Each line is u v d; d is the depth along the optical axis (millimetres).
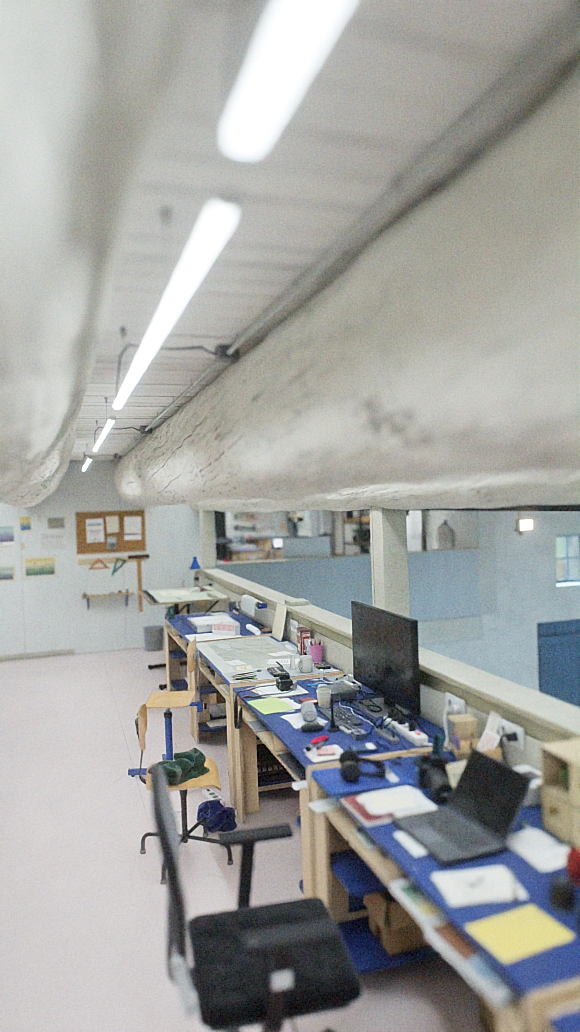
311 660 4472
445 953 1834
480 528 10795
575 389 1022
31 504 7605
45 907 3295
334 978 1957
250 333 2376
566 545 11625
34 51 442
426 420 1410
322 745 3047
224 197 934
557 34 899
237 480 3070
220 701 6198
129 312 2210
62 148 599
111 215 969
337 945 2100
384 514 3859
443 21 905
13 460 1992
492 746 2844
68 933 3088
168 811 2151
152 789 1991
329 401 1808
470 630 10739
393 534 3877
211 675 4920
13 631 8761
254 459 2599
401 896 2084
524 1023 1549
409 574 10433
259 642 5484
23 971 2844
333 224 1552
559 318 977
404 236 1399
